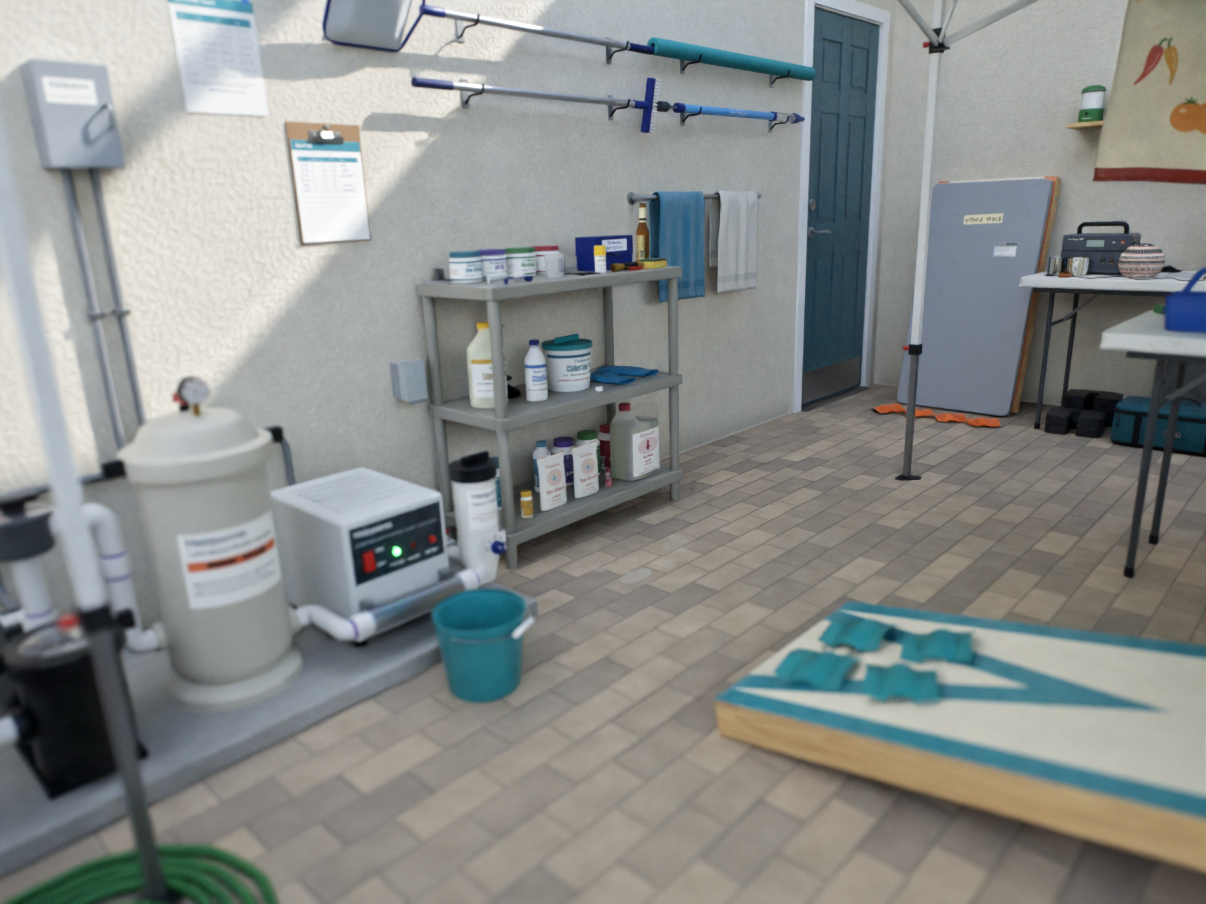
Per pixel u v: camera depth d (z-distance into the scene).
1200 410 3.618
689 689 2.001
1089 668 1.675
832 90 4.378
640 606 2.429
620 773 1.711
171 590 1.825
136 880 1.443
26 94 1.886
